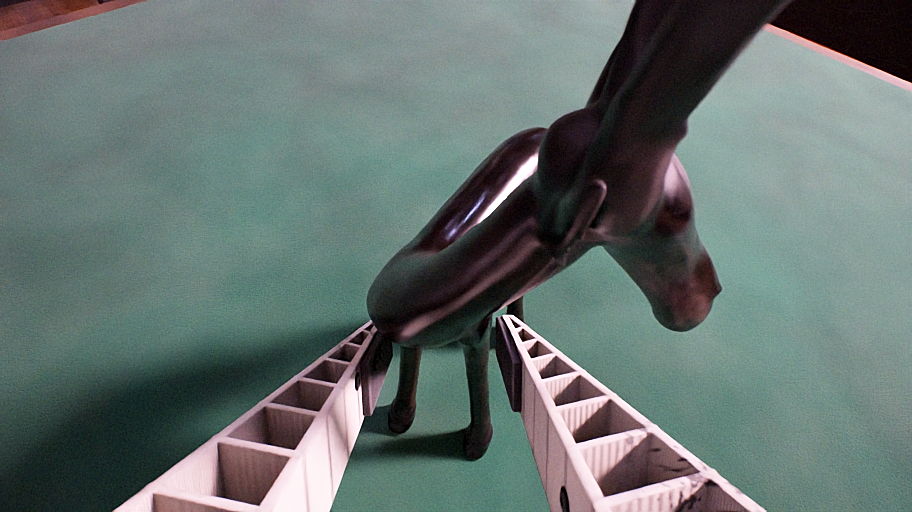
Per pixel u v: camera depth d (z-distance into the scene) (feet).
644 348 0.659
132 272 0.680
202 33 1.093
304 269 0.703
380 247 0.739
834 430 0.604
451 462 0.549
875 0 1.865
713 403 0.616
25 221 0.724
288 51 1.070
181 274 0.684
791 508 0.543
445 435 0.568
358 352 0.286
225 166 0.827
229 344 0.622
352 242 0.741
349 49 1.093
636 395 0.616
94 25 1.083
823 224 0.838
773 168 0.926
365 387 0.275
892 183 0.922
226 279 0.683
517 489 0.536
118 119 0.886
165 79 0.973
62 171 0.794
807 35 2.099
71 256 0.690
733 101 1.065
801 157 0.954
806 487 0.559
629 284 0.727
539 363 0.269
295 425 0.205
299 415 0.203
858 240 0.819
